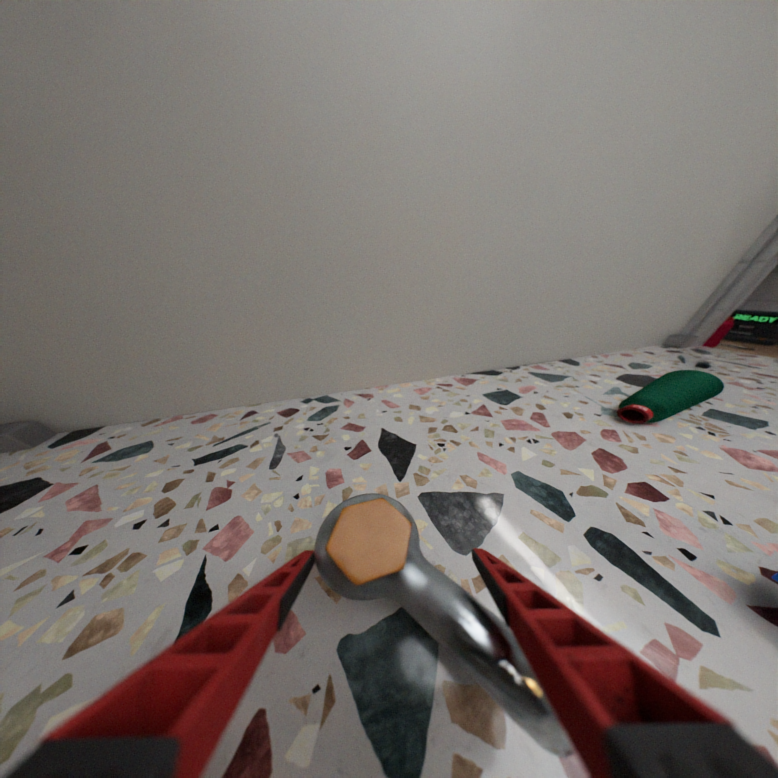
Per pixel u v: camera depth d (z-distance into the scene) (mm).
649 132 279
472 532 172
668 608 130
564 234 331
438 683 109
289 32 174
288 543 170
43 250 209
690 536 164
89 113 173
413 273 309
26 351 251
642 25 221
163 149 192
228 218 228
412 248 289
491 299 366
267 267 262
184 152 196
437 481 217
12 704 108
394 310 334
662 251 396
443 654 117
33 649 124
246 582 149
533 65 218
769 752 90
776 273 726
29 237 202
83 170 188
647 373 425
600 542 163
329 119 206
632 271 406
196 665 51
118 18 154
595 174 292
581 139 265
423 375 429
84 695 109
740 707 100
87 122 175
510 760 91
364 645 121
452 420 309
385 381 413
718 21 234
